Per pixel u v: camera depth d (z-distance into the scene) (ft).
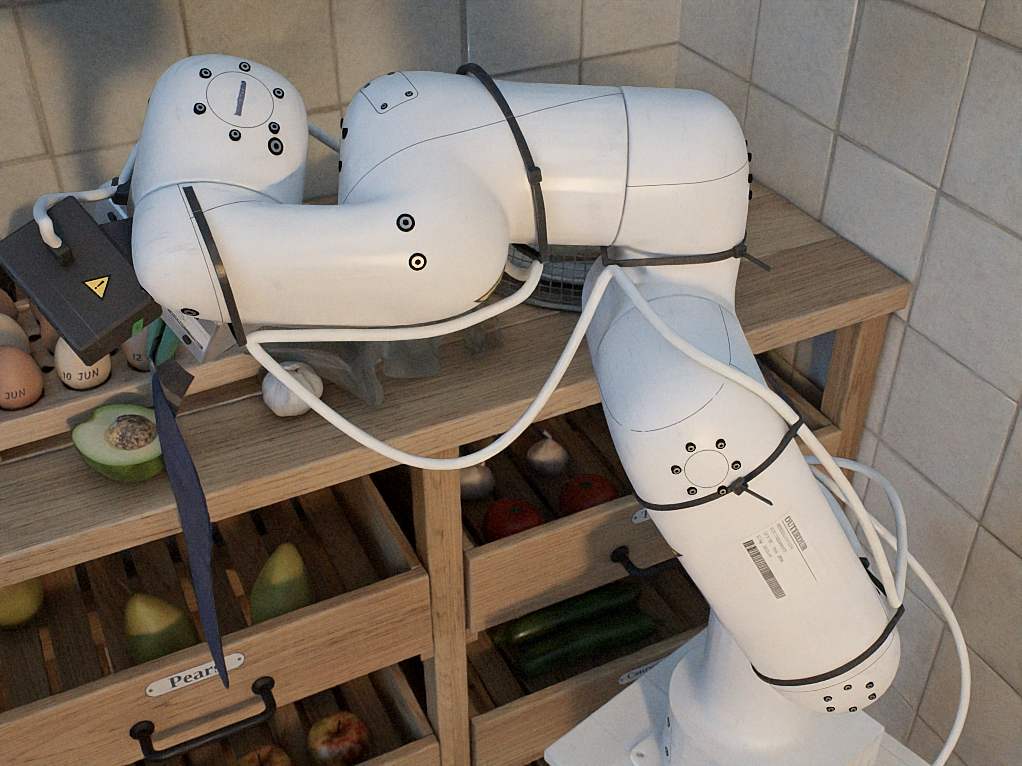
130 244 1.853
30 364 3.006
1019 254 3.384
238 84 1.716
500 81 1.826
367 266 1.665
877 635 2.018
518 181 1.762
